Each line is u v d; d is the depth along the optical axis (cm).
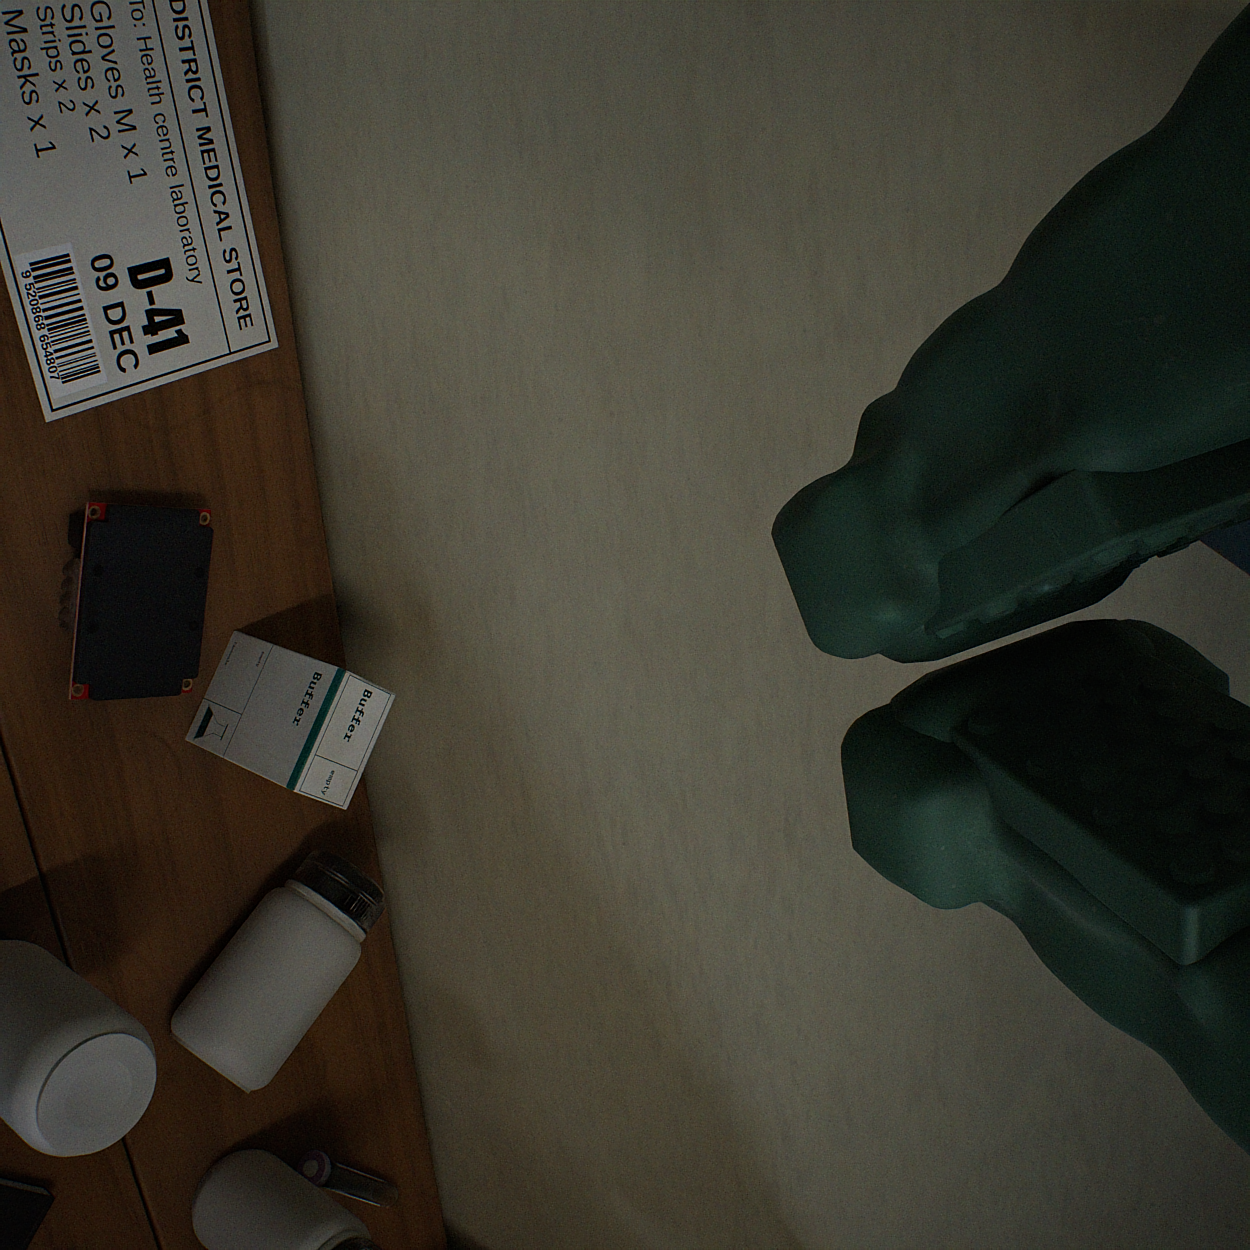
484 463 49.2
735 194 38.0
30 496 44.6
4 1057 38.8
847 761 11.2
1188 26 28.5
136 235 45.8
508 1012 61.4
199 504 50.2
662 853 50.2
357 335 51.6
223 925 55.1
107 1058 39.6
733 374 40.3
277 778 48.0
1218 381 6.8
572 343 44.3
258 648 51.4
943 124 33.2
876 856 11.1
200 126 46.9
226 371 50.0
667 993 52.9
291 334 52.1
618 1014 55.7
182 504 49.6
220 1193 55.3
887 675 40.4
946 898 10.7
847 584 10.2
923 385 9.6
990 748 10.3
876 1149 48.0
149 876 51.7
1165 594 33.6
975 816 10.4
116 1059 39.9
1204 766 9.4
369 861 61.4
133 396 47.1
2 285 42.3
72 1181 51.2
